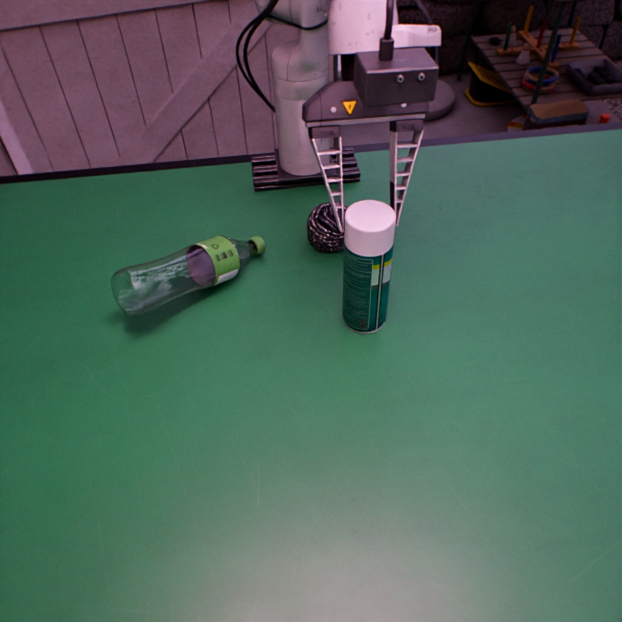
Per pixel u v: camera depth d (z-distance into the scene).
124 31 1.727
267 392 0.742
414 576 0.585
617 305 0.827
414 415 0.713
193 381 0.757
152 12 1.714
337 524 0.623
